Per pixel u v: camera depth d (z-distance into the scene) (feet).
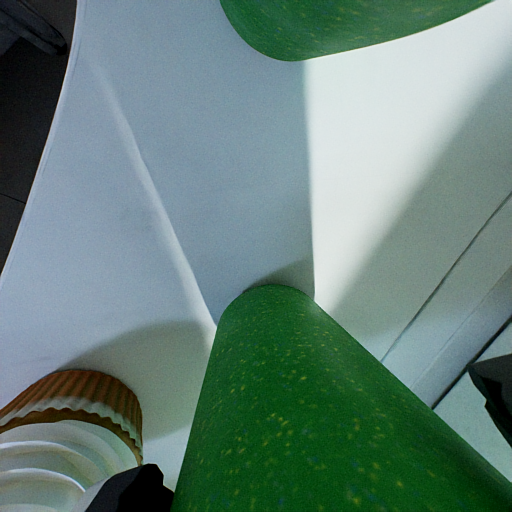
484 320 0.549
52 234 0.389
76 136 0.354
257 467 0.167
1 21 1.705
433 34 0.373
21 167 2.330
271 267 0.450
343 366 0.237
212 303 0.457
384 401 0.202
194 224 0.410
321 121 0.388
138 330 0.455
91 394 0.417
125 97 0.348
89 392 0.419
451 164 0.434
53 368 0.457
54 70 2.158
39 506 0.341
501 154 0.440
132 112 0.354
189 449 0.237
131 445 0.410
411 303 0.512
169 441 0.542
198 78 0.351
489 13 0.377
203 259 0.430
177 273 0.432
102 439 0.380
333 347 0.268
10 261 0.394
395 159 0.419
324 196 0.423
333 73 0.370
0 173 2.329
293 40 0.214
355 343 0.301
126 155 0.369
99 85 0.340
